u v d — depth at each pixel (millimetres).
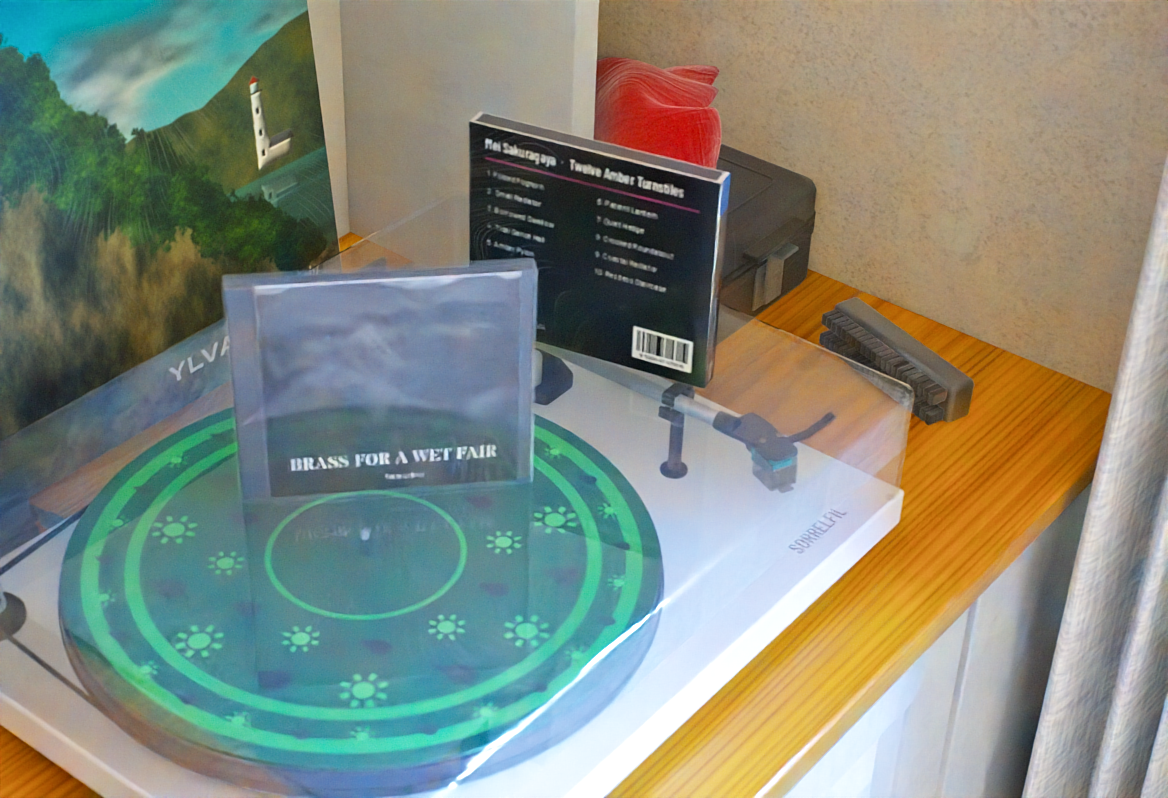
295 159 1236
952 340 1314
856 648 1068
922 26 1239
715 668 996
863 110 1295
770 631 1035
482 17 1225
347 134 1354
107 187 1124
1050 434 1232
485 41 1233
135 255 1156
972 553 1136
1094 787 1290
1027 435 1231
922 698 1182
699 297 1033
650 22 1374
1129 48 1159
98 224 1127
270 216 1233
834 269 1369
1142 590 1187
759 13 1313
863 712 1054
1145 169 1187
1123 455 1156
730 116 1367
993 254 1282
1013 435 1230
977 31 1217
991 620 1232
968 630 1215
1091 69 1180
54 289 1116
